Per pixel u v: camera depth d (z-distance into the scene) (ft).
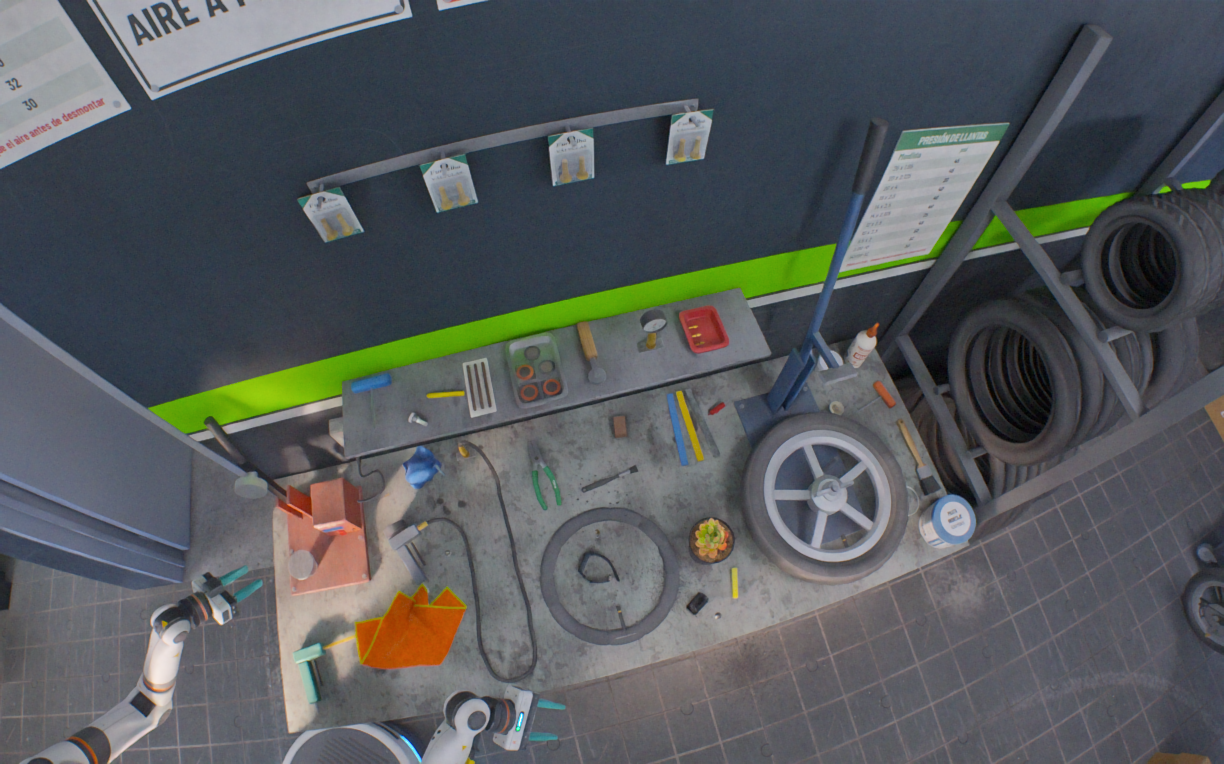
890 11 2.088
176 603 6.520
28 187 1.665
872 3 2.042
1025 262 4.642
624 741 5.771
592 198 2.752
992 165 3.219
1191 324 3.414
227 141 1.887
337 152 2.111
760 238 3.376
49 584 6.546
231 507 7.232
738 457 4.505
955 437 4.397
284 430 3.879
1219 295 2.291
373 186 2.319
